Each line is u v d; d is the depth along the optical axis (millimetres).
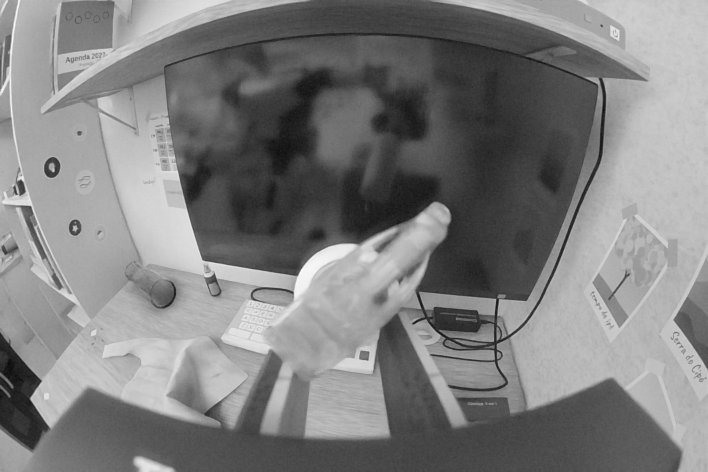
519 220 282
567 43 147
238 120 270
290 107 256
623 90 194
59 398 261
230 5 162
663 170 153
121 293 575
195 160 306
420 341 69
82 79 201
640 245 197
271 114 263
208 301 594
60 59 188
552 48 174
